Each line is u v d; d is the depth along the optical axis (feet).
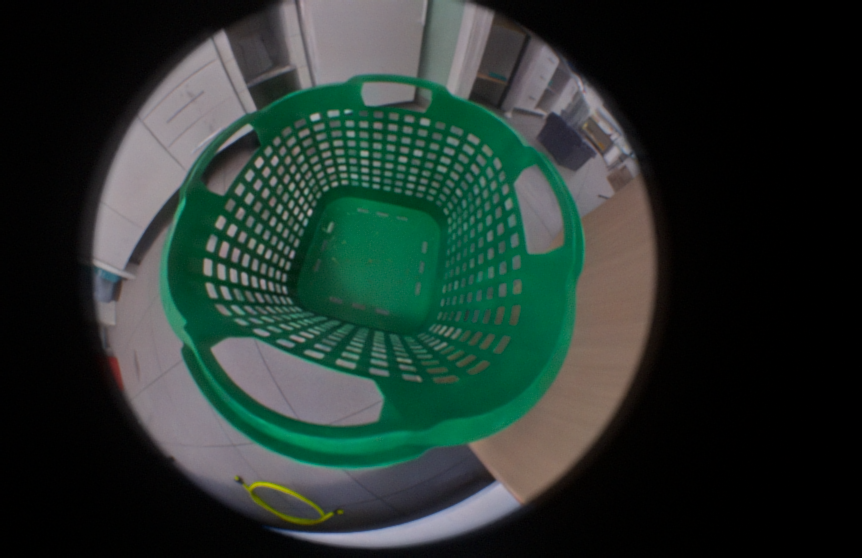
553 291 0.310
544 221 1.511
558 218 1.545
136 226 0.933
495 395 0.250
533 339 0.313
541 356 0.253
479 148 0.720
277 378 1.062
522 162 0.469
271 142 0.673
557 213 1.573
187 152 1.051
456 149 0.834
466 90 1.474
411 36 0.904
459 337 0.663
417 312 1.221
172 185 1.174
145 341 0.964
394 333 1.095
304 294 1.260
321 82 1.295
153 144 0.548
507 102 2.438
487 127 0.594
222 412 0.167
